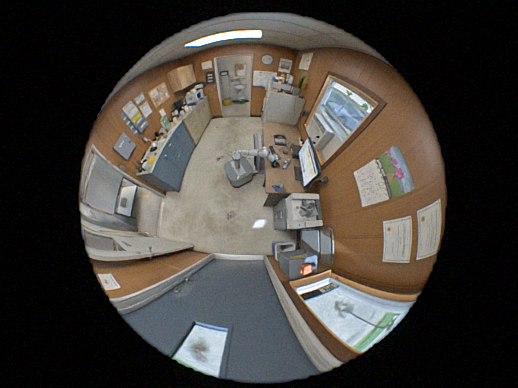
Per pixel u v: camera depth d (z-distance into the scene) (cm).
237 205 177.1
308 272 66.2
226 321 25.6
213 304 37.9
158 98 62.3
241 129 243.3
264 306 42.3
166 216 150.0
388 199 30.7
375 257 32.7
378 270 26.1
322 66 43.0
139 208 138.3
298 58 73.0
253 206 179.8
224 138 226.3
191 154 201.9
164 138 104.2
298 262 73.0
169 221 148.4
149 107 55.4
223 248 150.8
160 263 56.6
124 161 48.0
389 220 28.7
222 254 146.9
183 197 168.1
